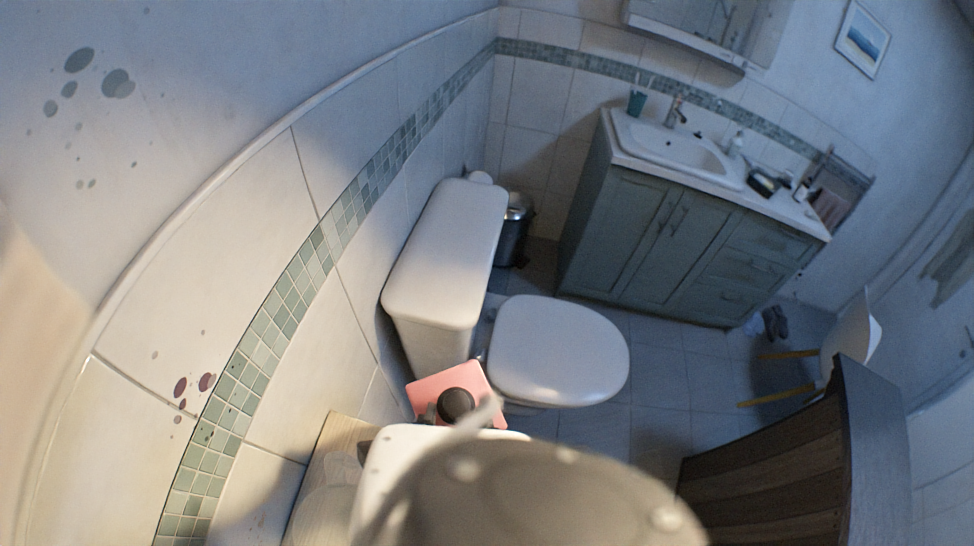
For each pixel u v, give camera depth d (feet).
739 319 4.698
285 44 0.726
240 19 0.529
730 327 5.042
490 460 0.202
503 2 3.370
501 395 2.990
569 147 4.795
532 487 0.177
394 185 1.852
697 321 5.236
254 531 0.851
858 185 3.328
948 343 1.850
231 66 0.575
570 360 3.097
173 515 0.483
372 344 2.034
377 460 0.487
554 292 5.499
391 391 2.689
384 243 1.910
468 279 2.078
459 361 2.396
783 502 1.617
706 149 3.631
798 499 1.472
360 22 1.040
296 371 1.179
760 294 4.132
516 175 5.408
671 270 4.297
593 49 3.580
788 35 2.423
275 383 1.037
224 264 0.724
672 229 3.654
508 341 3.191
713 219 3.489
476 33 2.690
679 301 4.698
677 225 3.531
